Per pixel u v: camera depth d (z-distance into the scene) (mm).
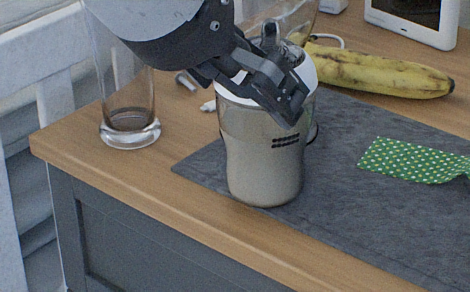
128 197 801
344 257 705
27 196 1124
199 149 834
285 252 712
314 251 712
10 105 1042
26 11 1072
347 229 728
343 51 924
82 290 952
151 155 836
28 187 1134
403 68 900
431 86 899
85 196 871
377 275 685
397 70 899
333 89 937
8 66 889
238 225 743
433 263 688
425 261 691
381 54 1005
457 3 980
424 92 901
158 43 567
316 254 709
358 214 745
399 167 799
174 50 576
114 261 900
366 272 688
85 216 901
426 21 1006
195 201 773
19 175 1143
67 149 848
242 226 742
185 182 798
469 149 826
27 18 1069
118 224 867
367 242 713
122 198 808
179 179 802
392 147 827
